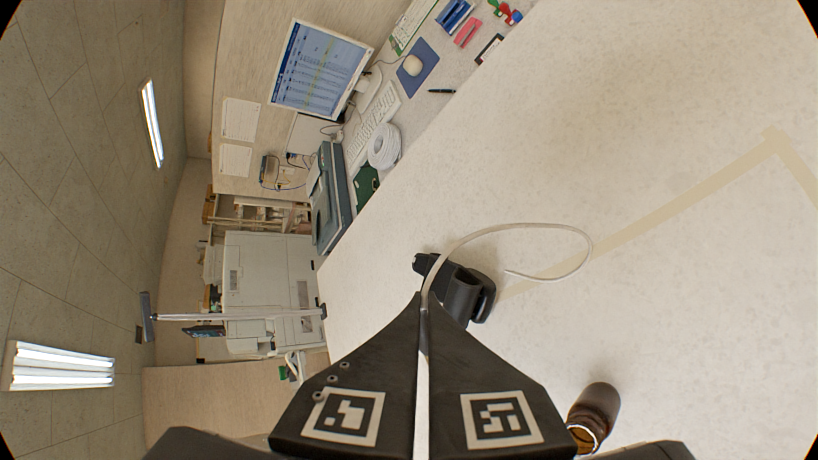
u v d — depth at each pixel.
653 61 0.174
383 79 0.976
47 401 0.543
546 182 0.293
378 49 1.050
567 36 0.253
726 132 0.128
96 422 0.897
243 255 1.652
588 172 0.248
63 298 0.828
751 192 0.114
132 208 1.836
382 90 0.924
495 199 0.358
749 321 0.110
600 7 0.209
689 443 0.126
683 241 0.165
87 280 1.099
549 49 0.277
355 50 0.847
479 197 0.383
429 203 0.478
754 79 0.099
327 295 0.928
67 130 0.767
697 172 0.154
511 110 0.335
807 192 0.075
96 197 1.189
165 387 1.925
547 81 0.285
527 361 0.294
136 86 1.448
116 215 1.522
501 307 0.338
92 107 0.947
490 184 0.366
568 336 0.255
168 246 2.988
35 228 0.617
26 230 0.557
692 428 0.128
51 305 0.717
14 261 0.482
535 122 0.304
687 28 0.137
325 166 1.161
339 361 0.078
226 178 1.496
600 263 0.234
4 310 0.404
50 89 0.560
